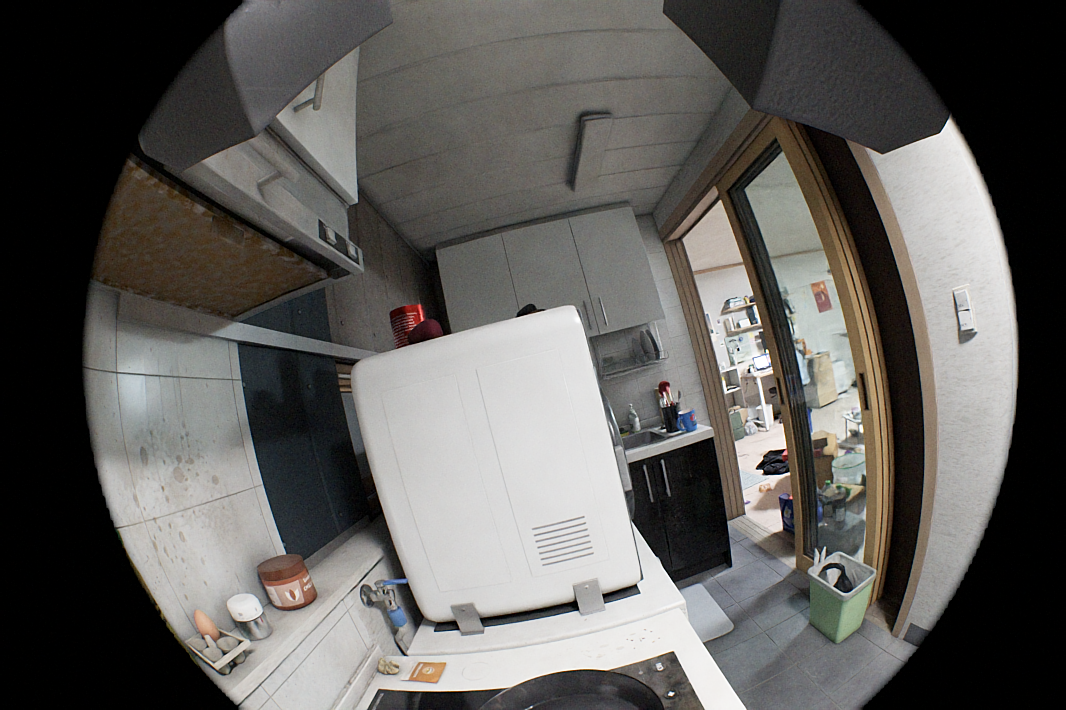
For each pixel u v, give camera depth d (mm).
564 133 1436
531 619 657
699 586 1756
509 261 2220
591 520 663
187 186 232
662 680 377
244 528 456
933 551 588
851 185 968
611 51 977
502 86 1068
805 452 1530
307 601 439
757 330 5061
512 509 662
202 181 233
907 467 921
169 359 372
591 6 762
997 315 357
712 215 2860
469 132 1280
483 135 1324
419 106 1051
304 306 867
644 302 2222
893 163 626
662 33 896
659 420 2458
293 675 292
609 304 2216
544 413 675
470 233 2228
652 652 454
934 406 667
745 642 1175
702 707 296
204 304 442
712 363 2510
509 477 666
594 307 2212
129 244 196
